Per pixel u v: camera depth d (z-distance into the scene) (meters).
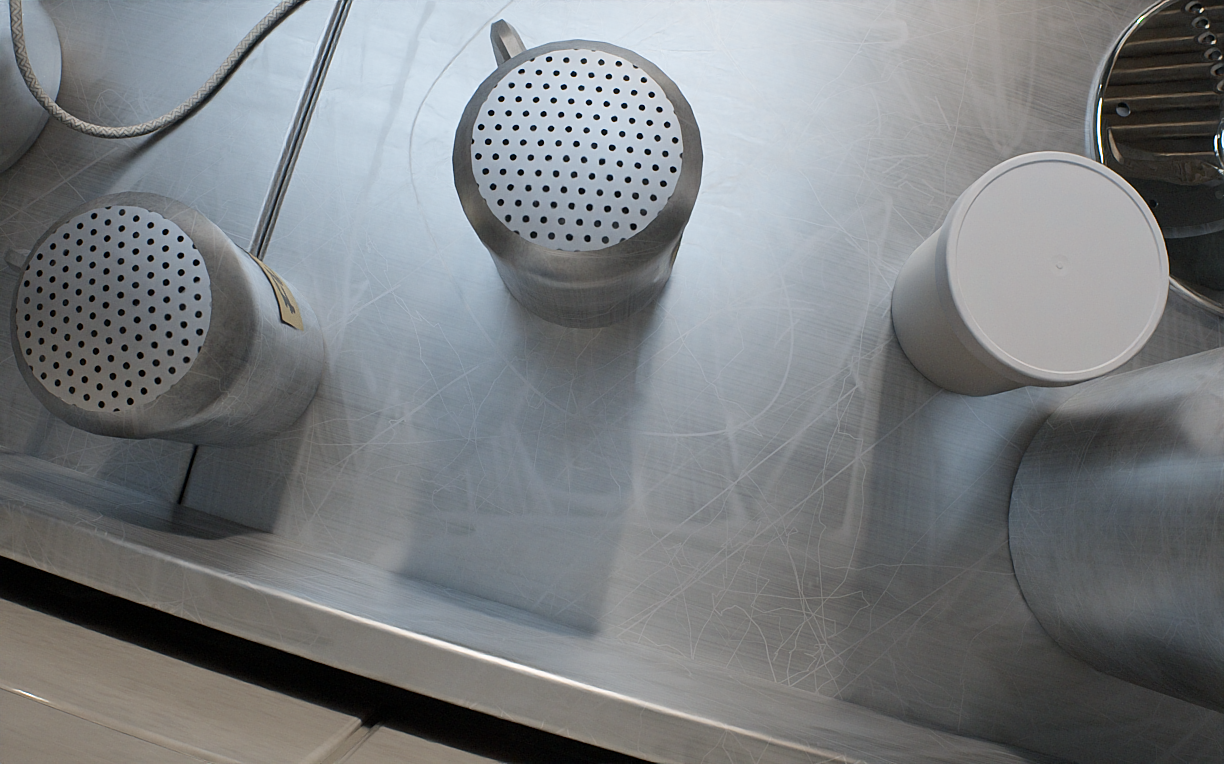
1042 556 0.374
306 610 0.286
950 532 0.408
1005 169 0.336
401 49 0.426
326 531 0.407
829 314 0.416
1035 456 0.396
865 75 0.426
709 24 0.428
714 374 0.414
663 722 0.284
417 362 0.413
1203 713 0.402
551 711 0.284
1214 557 0.259
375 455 0.410
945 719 0.401
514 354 0.414
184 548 0.304
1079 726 0.401
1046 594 0.379
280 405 0.380
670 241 0.319
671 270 0.409
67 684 0.237
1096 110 0.421
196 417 0.320
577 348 0.414
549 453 0.410
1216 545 0.259
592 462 0.410
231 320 0.311
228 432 0.364
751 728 0.286
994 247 0.334
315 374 0.403
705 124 0.424
